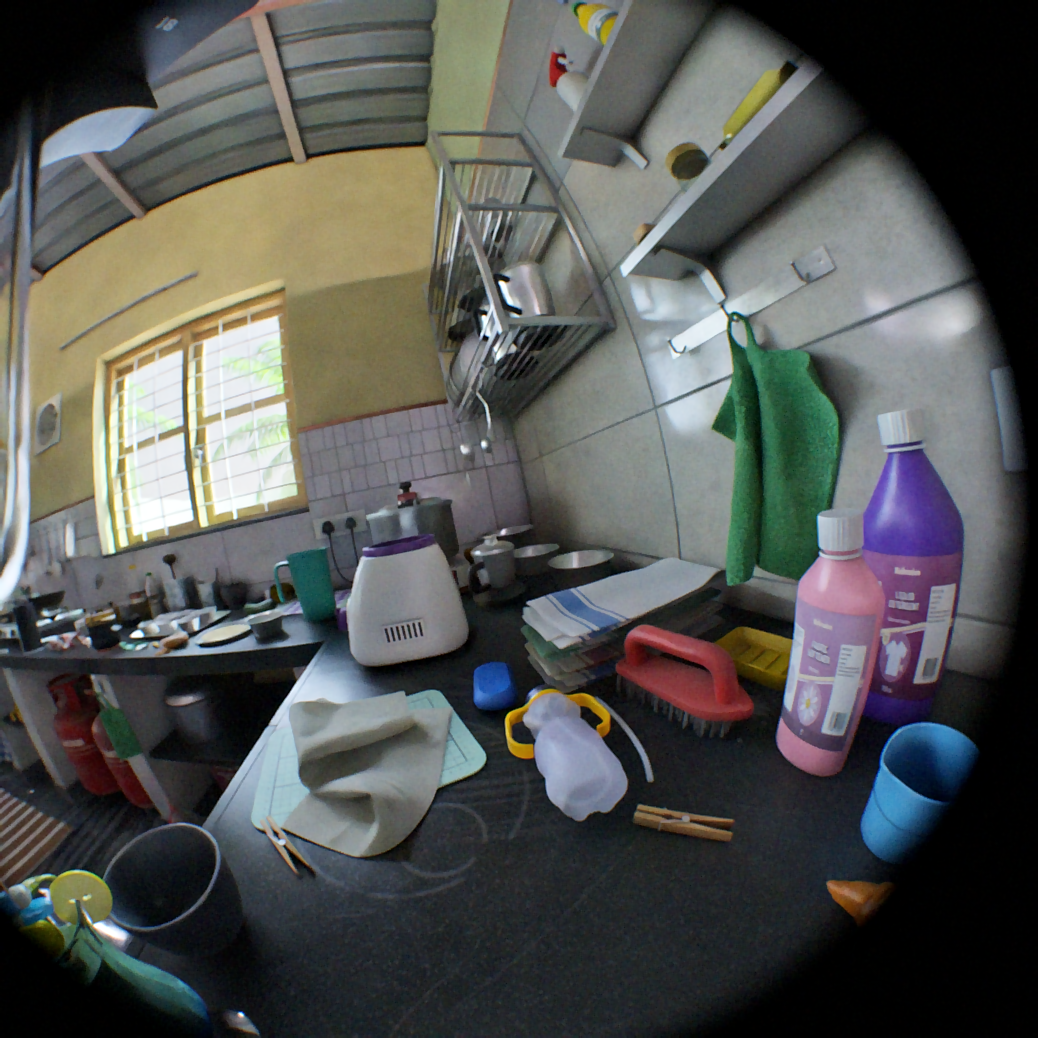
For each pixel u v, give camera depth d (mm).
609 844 139
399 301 1305
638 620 372
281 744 315
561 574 686
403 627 499
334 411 1291
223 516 1412
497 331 557
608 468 716
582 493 870
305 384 1280
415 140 1247
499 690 346
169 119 632
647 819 141
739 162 126
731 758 162
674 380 445
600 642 357
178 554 1233
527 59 324
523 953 79
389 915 114
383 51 626
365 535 1298
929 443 91
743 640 296
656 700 256
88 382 1172
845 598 104
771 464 274
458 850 165
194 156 941
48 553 1135
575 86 235
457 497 1323
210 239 1218
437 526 870
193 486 1335
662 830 133
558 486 1019
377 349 1301
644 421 551
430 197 1308
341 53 600
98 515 1198
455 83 668
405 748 292
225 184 1208
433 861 158
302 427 1282
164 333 1292
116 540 1295
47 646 733
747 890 62
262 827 186
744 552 304
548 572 914
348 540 1293
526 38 273
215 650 686
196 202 1196
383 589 510
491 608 719
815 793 88
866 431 160
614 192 385
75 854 380
